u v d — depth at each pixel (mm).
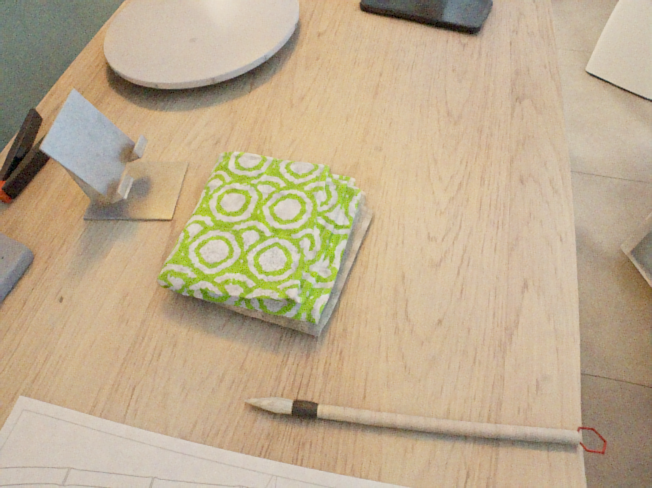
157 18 555
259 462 290
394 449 287
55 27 930
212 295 339
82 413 317
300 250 342
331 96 480
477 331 325
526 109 442
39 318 365
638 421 900
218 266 341
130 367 335
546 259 350
